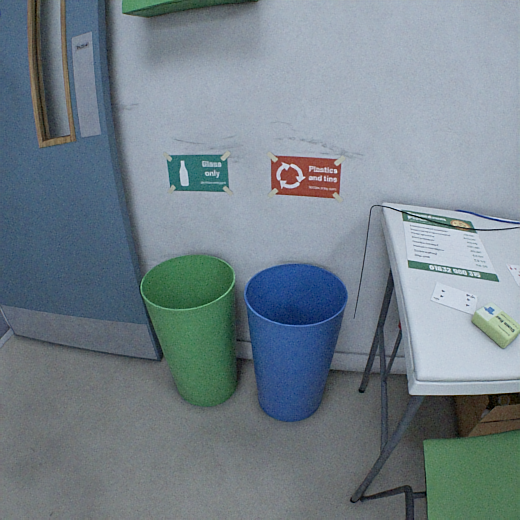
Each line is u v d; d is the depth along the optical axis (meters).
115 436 1.054
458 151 0.803
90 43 0.741
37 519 0.688
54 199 1.023
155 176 1.066
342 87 0.802
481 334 0.445
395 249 0.681
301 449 1.022
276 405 1.084
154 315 0.967
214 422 1.132
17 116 0.865
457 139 0.786
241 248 1.137
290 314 1.183
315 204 0.999
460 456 0.512
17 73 0.782
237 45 0.797
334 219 1.009
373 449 0.989
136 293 1.196
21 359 1.344
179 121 0.951
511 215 0.842
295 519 0.795
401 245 0.691
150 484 0.898
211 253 1.175
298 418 1.119
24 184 1.001
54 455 0.938
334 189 0.960
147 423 1.117
